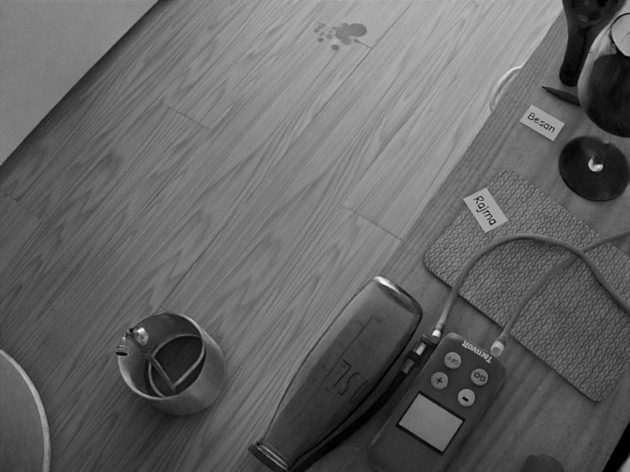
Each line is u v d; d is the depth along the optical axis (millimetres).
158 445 1606
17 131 1947
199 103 1995
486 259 817
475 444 734
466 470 723
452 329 789
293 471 729
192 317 1732
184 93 2015
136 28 2139
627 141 871
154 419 1632
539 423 736
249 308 1731
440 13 2069
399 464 692
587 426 729
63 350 1720
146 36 2121
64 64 1972
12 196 1921
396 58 2008
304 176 1870
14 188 1932
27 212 1895
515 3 2069
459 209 850
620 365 750
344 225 1803
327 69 2010
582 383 747
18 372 1662
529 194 847
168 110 1995
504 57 1985
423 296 808
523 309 788
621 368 749
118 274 1795
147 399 1522
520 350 772
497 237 827
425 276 818
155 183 1898
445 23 2051
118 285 1782
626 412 731
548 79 919
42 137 1996
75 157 1956
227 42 2081
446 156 1863
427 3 2089
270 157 1902
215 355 1588
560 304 787
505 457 725
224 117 1970
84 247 1835
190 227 1834
